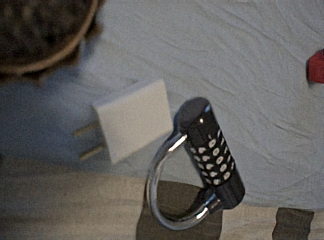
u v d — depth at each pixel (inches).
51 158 5.95
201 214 8.40
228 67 9.03
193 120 6.92
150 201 7.43
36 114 5.66
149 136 6.35
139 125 6.14
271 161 11.25
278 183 11.72
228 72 9.06
